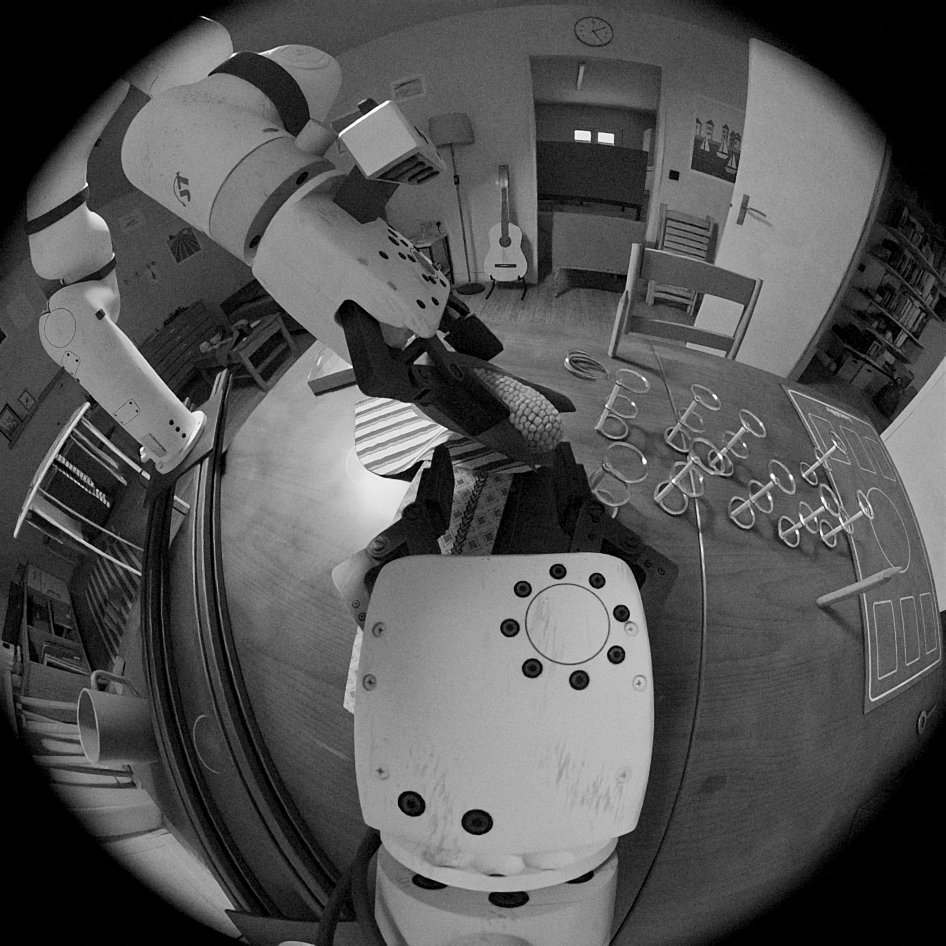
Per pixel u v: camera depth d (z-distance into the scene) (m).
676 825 0.073
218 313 2.519
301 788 0.113
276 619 0.200
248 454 0.325
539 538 0.226
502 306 2.021
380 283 0.104
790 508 0.198
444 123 1.021
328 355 0.396
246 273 2.525
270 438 0.337
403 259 0.124
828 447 0.225
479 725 0.058
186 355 1.912
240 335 1.557
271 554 0.238
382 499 0.263
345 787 0.119
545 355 0.366
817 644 0.117
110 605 0.823
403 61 0.680
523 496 0.250
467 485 0.217
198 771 0.095
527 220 1.805
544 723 0.056
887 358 0.862
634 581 0.088
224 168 0.052
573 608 0.081
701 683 0.139
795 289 0.815
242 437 0.350
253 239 0.088
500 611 0.083
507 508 0.242
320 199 0.086
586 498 0.130
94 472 1.309
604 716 0.056
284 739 0.138
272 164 0.062
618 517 0.228
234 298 2.152
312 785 0.116
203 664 0.146
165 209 1.166
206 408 0.359
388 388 0.112
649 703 0.057
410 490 0.219
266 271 0.091
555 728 0.055
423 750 0.053
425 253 2.236
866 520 0.154
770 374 0.322
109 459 0.681
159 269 1.494
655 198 1.317
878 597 0.102
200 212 0.063
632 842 0.074
